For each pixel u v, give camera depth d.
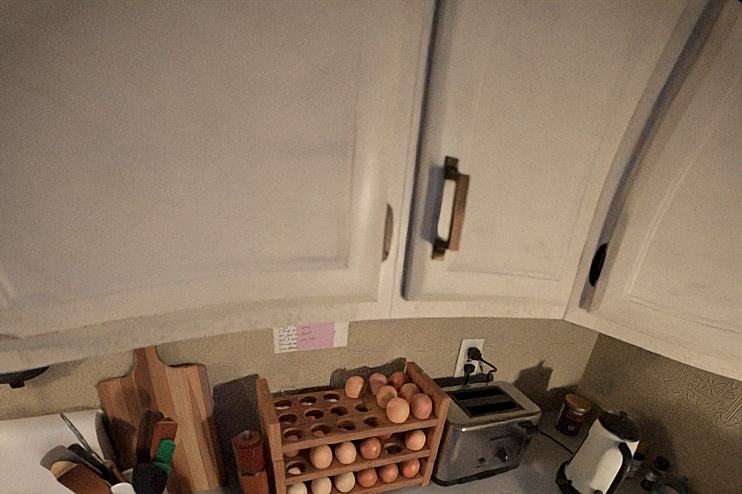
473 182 0.329
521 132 0.305
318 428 0.703
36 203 0.219
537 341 0.958
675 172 0.341
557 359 1.037
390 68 0.236
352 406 0.749
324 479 0.763
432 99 0.265
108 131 0.210
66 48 0.186
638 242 0.393
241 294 0.326
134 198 0.240
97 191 0.227
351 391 0.764
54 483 0.594
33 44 0.182
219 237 0.290
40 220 0.225
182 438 0.713
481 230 0.371
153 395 0.642
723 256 0.366
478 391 0.878
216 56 0.206
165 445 0.553
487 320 0.853
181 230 0.272
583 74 0.289
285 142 0.254
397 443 0.800
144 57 0.196
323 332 0.725
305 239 0.320
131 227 0.253
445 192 0.323
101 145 0.213
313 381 0.797
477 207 0.350
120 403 0.622
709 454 0.760
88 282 0.265
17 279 0.241
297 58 0.219
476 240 0.378
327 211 0.309
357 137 0.264
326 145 0.266
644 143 0.350
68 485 0.488
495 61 0.260
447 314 0.448
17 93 0.189
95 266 0.260
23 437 0.533
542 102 0.292
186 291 0.304
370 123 0.259
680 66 0.315
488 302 0.457
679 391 0.811
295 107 0.239
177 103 0.213
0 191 0.209
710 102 0.308
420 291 0.393
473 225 0.364
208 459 0.762
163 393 0.649
